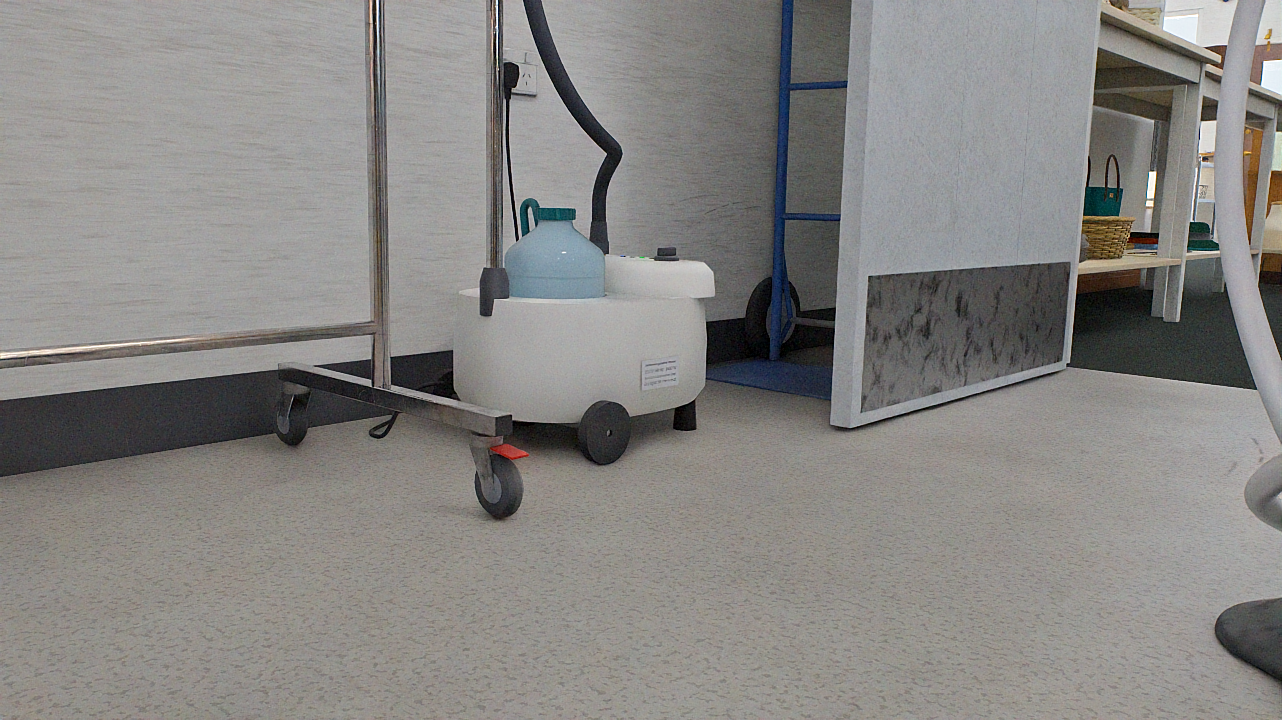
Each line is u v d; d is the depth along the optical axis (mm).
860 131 1624
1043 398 2048
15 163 1295
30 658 816
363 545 1097
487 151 1469
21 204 1305
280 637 865
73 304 1365
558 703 763
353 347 1687
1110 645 887
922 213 1784
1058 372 2382
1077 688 806
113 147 1378
